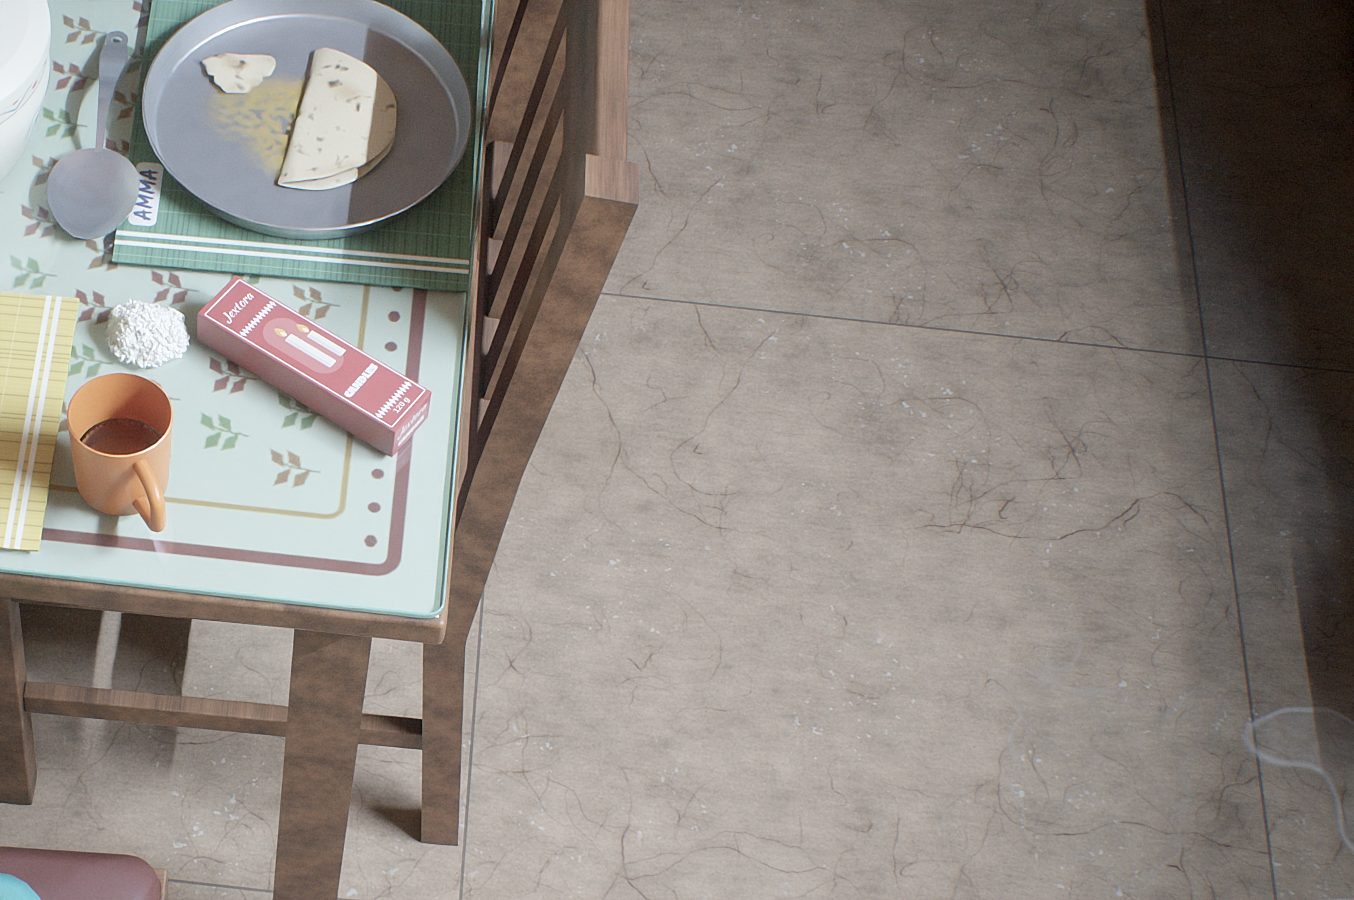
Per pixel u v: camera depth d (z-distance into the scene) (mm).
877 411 2631
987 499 2572
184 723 2186
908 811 2366
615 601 2486
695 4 2961
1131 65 2930
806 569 2516
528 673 2436
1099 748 2411
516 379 1695
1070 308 2719
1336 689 2458
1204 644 2482
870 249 2756
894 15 2963
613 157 1552
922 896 2316
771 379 2650
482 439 1783
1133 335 2701
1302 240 2786
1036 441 2616
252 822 2335
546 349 1664
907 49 2932
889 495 2571
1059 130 2867
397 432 1615
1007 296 2726
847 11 2963
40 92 1706
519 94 1992
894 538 2541
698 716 2416
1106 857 2346
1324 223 2802
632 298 2705
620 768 2381
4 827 2323
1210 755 2411
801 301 2711
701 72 2899
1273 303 2733
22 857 1790
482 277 1975
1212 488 2590
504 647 2452
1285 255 2773
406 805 2350
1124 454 2611
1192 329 2709
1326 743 2423
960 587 2510
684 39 2928
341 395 1626
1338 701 2451
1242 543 2553
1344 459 2617
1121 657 2470
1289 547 2552
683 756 2390
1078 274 2747
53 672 2418
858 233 2769
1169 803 2380
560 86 1756
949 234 2773
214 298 1667
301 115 1790
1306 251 2777
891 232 2771
